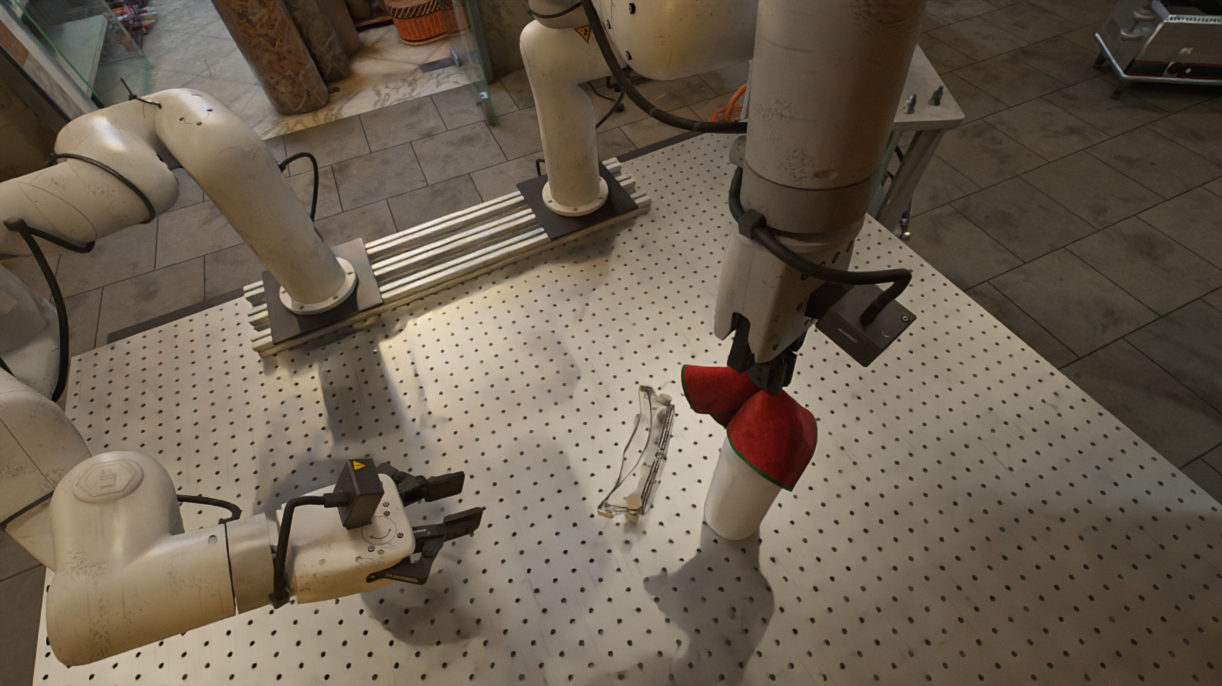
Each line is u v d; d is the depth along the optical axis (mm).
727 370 482
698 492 713
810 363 822
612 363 839
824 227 300
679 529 686
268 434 794
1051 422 747
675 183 1085
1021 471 709
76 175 592
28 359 588
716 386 496
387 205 2450
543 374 833
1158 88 2699
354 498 444
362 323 910
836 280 286
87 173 596
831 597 632
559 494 720
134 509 413
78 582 372
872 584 638
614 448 755
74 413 832
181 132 650
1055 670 581
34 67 2292
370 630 635
